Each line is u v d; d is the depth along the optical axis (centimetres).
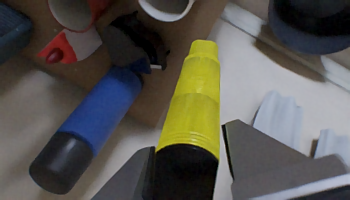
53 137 49.8
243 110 93.6
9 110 65.7
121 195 11.4
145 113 71.5
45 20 64.0
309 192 8.1
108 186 12.4
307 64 122.8
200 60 19.4
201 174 11.5
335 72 125.8
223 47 110.1
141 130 75.2
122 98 58.5
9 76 70.7
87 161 50.0
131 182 12.1
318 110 108.3
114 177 13.0
